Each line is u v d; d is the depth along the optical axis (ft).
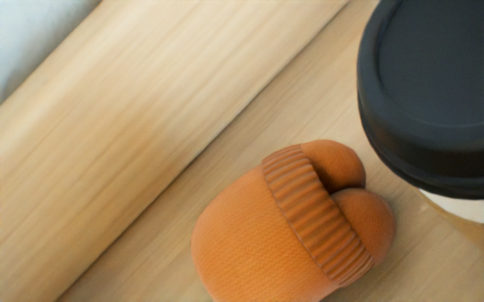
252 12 1.157
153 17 1.080
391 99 0.719
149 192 1.220
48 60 1.084
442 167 0.687
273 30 1.191
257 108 1.241
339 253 0.975
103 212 1.194
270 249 0.966
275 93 1.239
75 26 1.171
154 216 1.236
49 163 1.107
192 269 1.170
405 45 0.738
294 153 1.011
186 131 1.200
